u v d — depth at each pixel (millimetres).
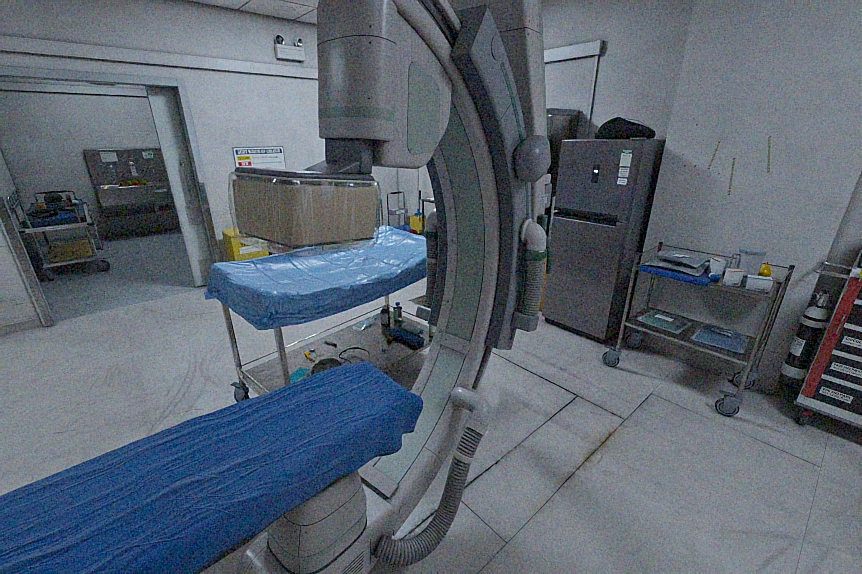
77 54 3295
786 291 2490
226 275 2086
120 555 801
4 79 5603
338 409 1228
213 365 3050
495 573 1597
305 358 2658
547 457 2167
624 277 3177
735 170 2531
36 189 6123
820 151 2223
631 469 2087
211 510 897
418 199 5268
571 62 3530
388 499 1538
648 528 1775
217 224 4418
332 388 1329
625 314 2815
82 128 6275
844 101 2108
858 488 1969
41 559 797
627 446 2240
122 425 2424
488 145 1423
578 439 2293
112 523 870
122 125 6587
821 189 2258
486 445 2253
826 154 2208
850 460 2137
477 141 1401
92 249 5121
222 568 1621
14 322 3529
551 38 3612
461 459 1539
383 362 2606
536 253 1614
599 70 3369
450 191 1666
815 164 2251
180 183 4215
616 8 3155
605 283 3135
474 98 1272
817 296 2256
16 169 5923
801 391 2336
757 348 2270
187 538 841
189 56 3797
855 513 1840
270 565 1248
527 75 1444
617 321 3354
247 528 913
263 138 4487
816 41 2130
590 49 3336
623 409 2540
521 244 1671
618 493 1948
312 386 1340
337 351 2742
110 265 5416
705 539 1726
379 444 1199
